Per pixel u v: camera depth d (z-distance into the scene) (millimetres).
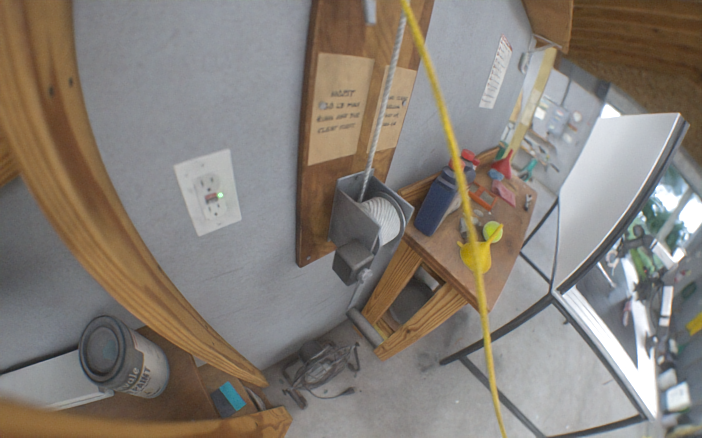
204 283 338
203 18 127
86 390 114
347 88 262
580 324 384
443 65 373
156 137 169
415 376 1013
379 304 897
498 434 661
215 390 468
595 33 937
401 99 337
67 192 72
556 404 689
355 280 366
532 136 3489
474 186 810
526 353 1072
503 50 488
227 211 283
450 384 967
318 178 337
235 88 196
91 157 109
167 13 102
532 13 398
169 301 228
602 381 646
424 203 539
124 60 102
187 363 264
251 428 219
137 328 275
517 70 685
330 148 313
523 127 2085
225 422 159
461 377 996
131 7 75
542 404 732
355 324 421
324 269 602
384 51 253
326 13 177
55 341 127
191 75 158
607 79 1509
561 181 3197
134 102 133
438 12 269
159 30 108
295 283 548
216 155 226
